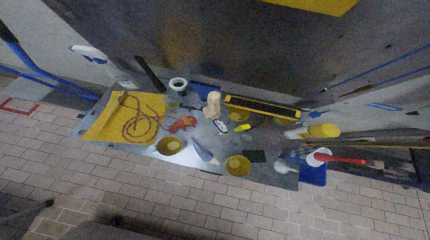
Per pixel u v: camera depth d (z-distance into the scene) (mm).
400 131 616
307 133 432
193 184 1187
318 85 390
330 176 1303
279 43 280
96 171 1173
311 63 314
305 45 271
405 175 1100
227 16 249
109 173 1174
